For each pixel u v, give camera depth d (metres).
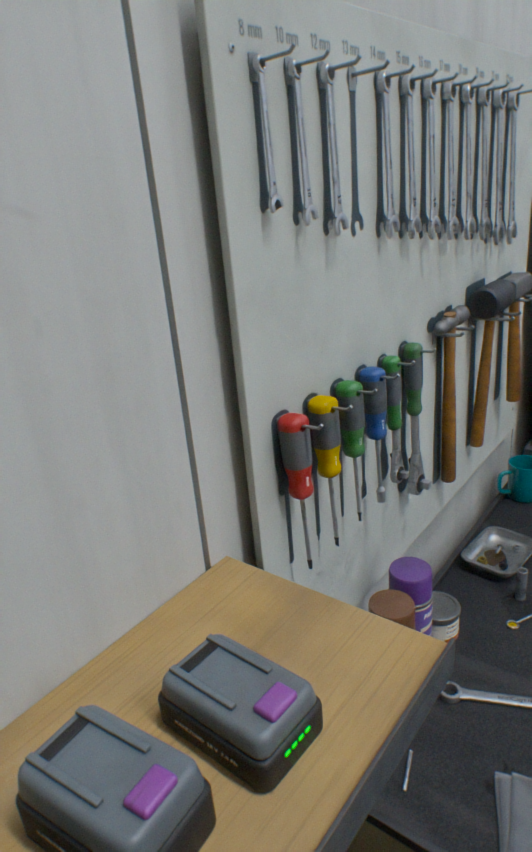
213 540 0.679
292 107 0.615
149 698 0.514
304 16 0.607
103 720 0.418
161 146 0.530
